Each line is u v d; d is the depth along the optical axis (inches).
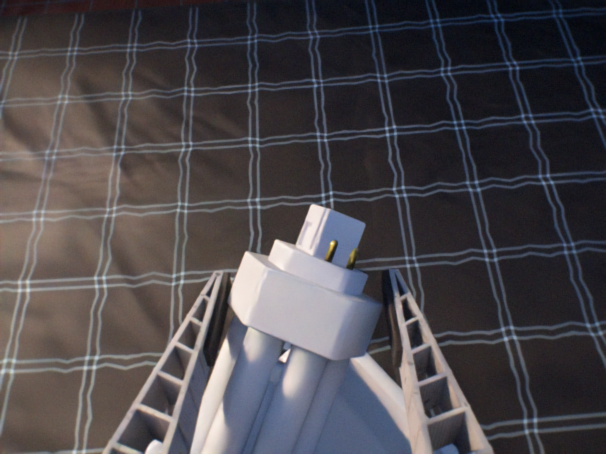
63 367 11.03
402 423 7.40
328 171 12.95
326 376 5.31
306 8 15.62
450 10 15.30
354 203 12.51
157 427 4.13
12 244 12.43
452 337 10.94
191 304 11.54
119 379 10.86
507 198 12.38
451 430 4.02
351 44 14.86
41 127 14.01
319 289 4.76
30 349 11.24
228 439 4.88
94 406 10.63
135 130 13.82
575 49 14.39
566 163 12.74
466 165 12.85
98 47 15.28
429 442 3.64
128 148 13.56
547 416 10.15
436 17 15.20
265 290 4.81
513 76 14.06
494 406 10.24
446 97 13.84
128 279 11.88
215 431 4.94
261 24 15.40
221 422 4.92
